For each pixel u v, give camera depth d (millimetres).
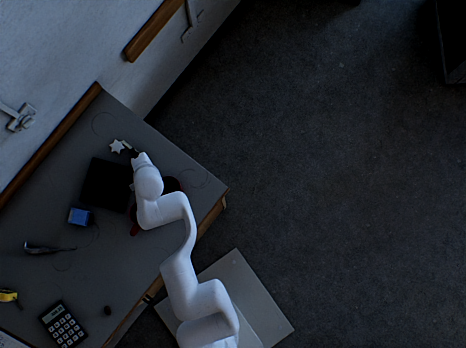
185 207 1710
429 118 3190
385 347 3074
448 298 3110
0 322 2133
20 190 2176
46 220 2171
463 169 3174
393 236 3126
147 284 2166
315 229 3112
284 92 3169
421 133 3181
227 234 3091
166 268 1690
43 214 2172
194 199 2200
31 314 2140
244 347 2333
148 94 2814
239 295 3054
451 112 3198
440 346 3086
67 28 1722
